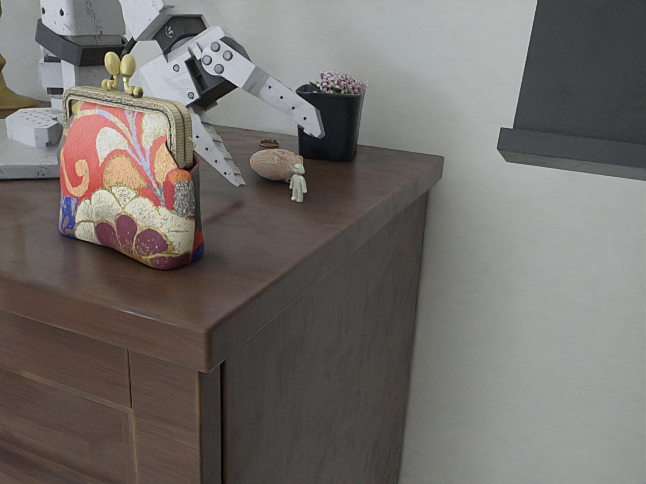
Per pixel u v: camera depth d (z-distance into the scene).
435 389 0.684
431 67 0.586
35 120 0.512
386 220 0.459
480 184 0.599
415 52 0.588
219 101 0.688
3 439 0.378
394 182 0.492
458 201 0.612
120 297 0.285
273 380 0.359
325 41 0.620
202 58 0.414
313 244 0.359
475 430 0.678
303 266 0.338
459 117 0.589
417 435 0.710
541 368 0.628
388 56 0.599
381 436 0.612
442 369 0.673
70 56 0.464
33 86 0.791
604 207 0.560
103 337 0.288
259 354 0.337
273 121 0.669
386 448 0.640
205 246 0.348
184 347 0.269
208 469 0.312
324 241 0.365
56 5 0.455
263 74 0.413
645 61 0.358
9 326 0.333
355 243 0.407
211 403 0.303
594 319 0.592
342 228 0.387
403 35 0.588
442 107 0.592
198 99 0.423
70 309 0.292
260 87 0.417
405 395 0.675
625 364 0.593
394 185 0.484
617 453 0.621
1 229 0.358
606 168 0.337
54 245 0.339
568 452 0.642
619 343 0.589
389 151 0.594
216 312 0.276
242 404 0.329
